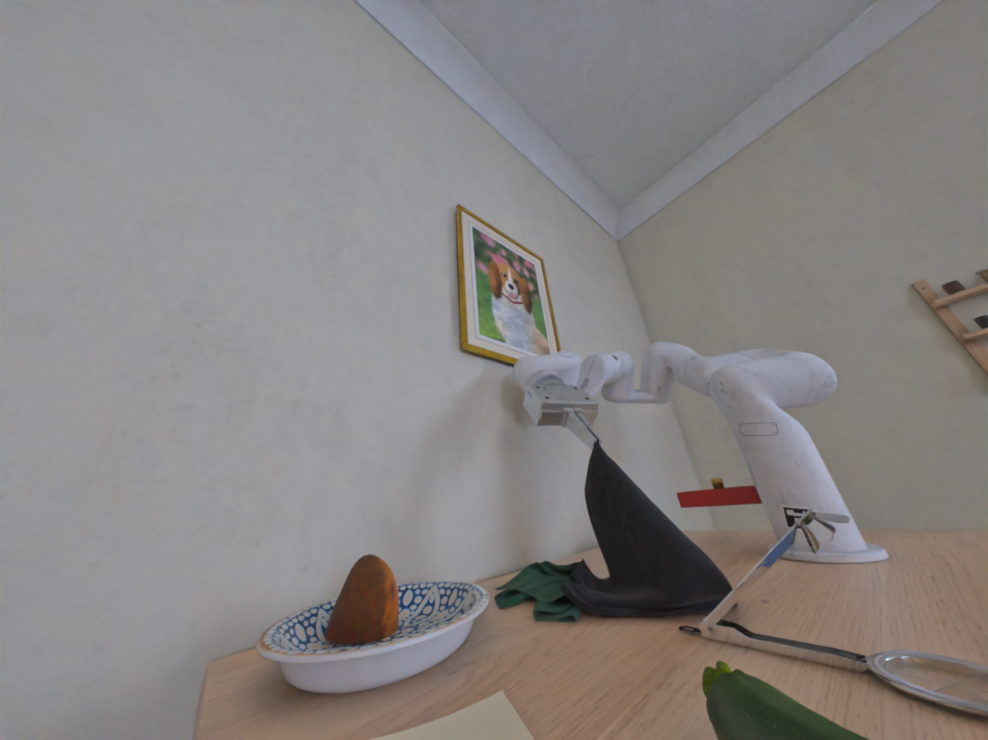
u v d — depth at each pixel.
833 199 1.138
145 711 0.261
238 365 0.394
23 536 0.254
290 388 0.423
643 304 1.653
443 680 0.210
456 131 1.031
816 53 1.192
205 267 0.410
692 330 1.431
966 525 0.804
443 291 0.697
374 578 0.289
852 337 1.030
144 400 0.328
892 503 0.901
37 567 0.253
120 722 0.252
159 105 0.448
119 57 0.437
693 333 1.425
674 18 1.073
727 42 1.144
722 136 1.442
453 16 1.022
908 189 0.999
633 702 0.169
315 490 0.398
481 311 0.730
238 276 0.433
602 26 1.076
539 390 0.518
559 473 0.725
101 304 0.334
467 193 0.927
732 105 1.337
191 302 0.386
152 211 0.395
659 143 1.457
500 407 0.678
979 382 0.831
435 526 0.484
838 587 0.309
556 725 0.158
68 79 0.389
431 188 0.815
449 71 1.120
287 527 0.366
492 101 1.231
